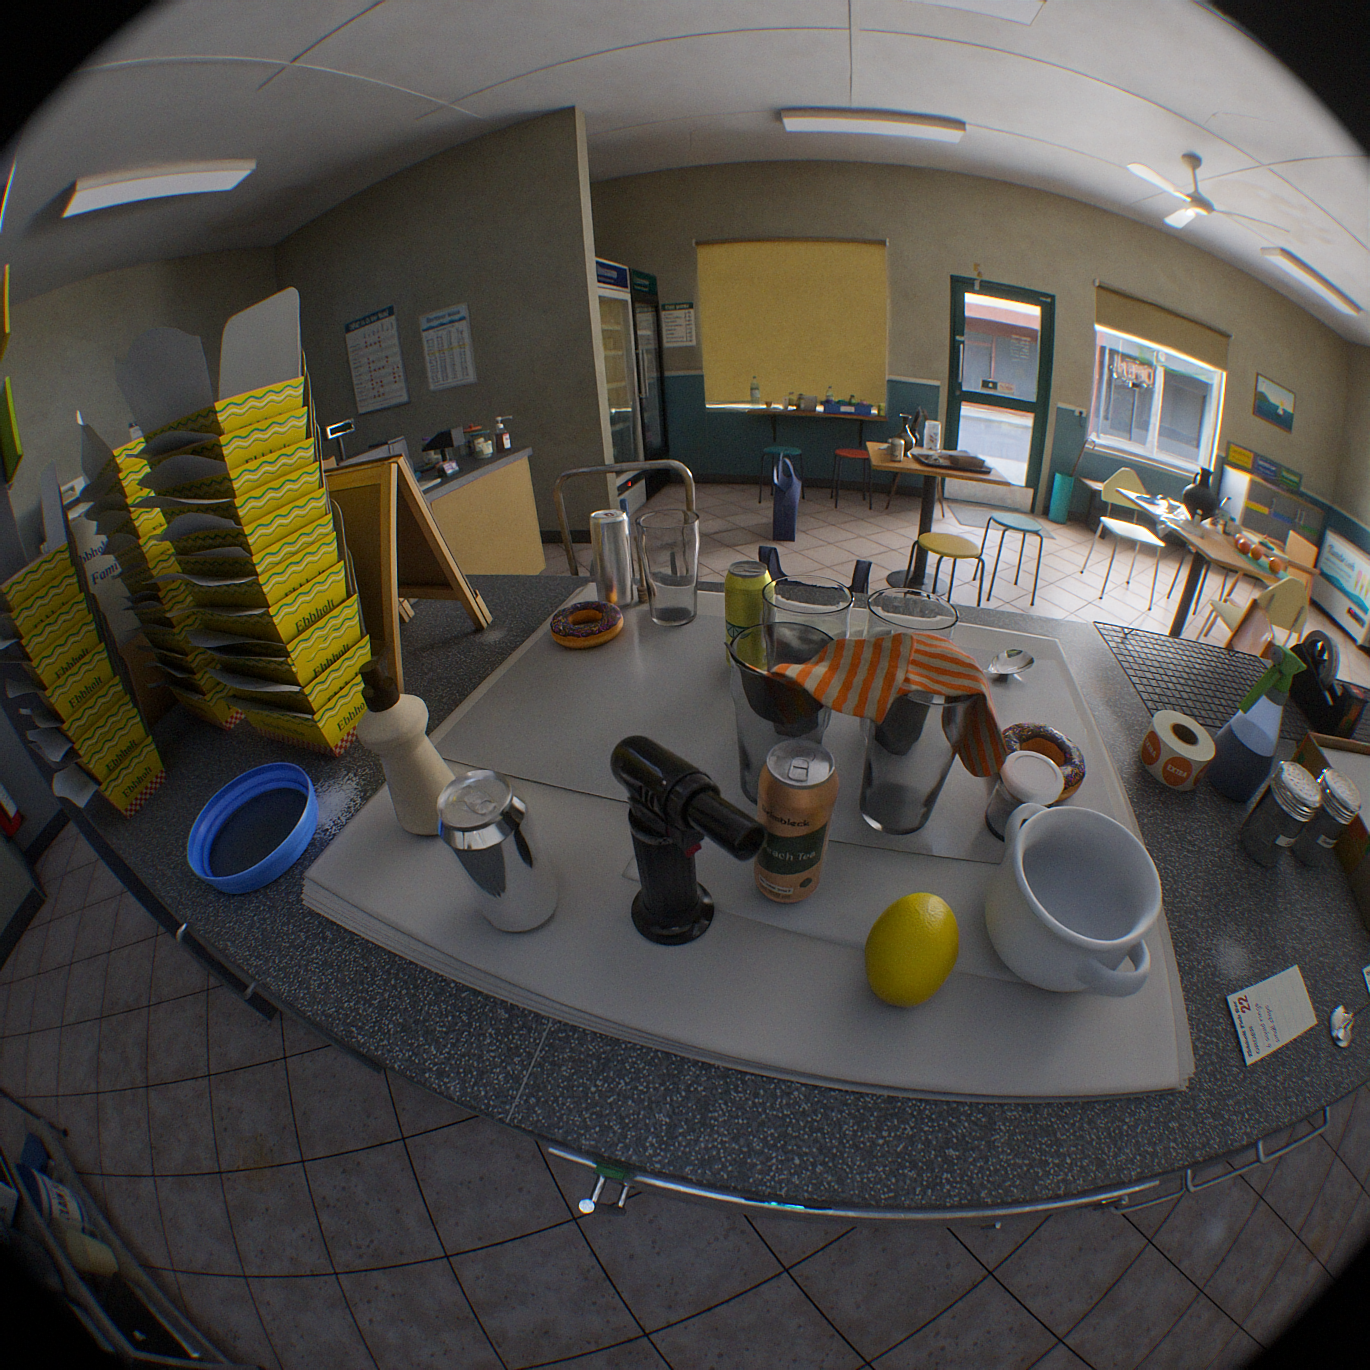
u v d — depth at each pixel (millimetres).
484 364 3107
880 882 412
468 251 2613
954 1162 227
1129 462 3589
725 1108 283
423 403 3363
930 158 2470
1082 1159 199
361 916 401
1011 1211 251
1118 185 1746
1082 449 3606
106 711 447
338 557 552
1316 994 195
